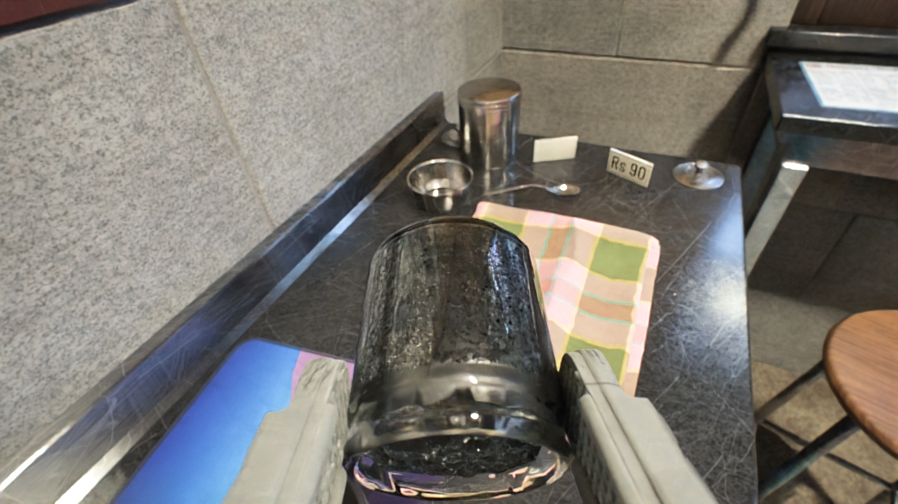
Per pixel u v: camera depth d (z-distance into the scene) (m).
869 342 0.689
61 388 0.363
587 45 1.043
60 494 0.360
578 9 1.003
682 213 0.607
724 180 0.660
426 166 0.670
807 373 0.866
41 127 0.311
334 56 0.566
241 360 0.461
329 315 0.505
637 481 0.089
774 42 0.868
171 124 0.394
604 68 1.059
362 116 0.652
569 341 0.444
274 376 0.444
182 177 0.416
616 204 0.631
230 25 0.424
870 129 0.647
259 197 0.513
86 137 0.337
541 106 1.186
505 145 0.695
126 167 0.369
